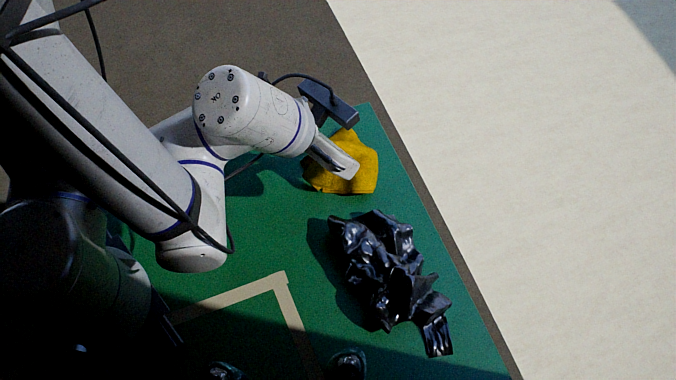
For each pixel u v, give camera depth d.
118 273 0.783
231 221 0.988
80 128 0.402
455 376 0.871
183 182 0.577
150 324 0.865
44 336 0.863
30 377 0.827
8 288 0.597
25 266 0.612
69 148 0.407
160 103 2.061
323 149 0.814
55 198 0.676
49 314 0.644
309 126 0.780
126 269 0.841
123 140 0.454
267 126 0.683
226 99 0.640
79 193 0.703
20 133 0.372
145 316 0.857
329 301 0.924
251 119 0.649
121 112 0.451
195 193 0.606
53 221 0.642
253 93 0.641
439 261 0.970
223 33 2.253
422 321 0.911
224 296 0.919
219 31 2.258
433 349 0.885
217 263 0.685
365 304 0.925
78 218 0.688
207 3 2.339
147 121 2.018
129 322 0.818
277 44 2.234
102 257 0.722
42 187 0.669
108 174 0.459
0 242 0.624
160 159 0.523
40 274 0.608
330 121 1.106
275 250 0.965
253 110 0.645
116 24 2.260
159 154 0.523
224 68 0.650
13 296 0.593
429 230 0.998
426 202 1.908
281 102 0.704
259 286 0.931
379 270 0.888
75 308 0.674
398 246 0.954
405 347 0.891
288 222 0.993
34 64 0.338
